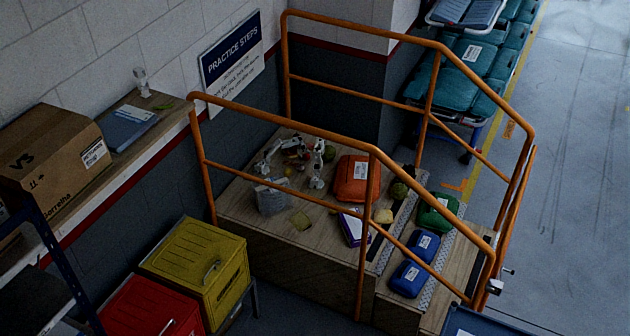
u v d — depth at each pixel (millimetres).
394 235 3114
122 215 2546
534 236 3779
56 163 1714
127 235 2632
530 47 5639
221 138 3157
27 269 1759
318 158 3289
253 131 3508
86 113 2135
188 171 2944
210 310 2641
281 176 3286
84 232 2346
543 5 6330
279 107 3761
